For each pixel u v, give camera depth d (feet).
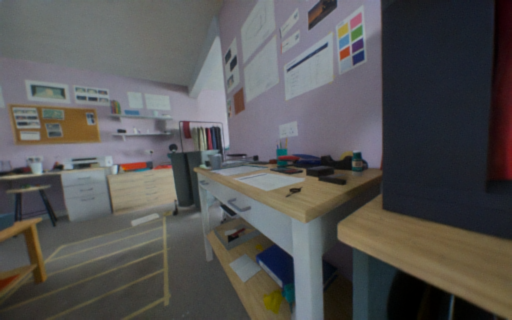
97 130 8.021
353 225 0.585
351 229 0.566
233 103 4.906
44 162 7.070
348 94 1.955
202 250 3.990
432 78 0.519
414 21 0.539
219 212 6.409
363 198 1.329
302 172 1.816
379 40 1.629
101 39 5.862
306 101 2.517
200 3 4.756
